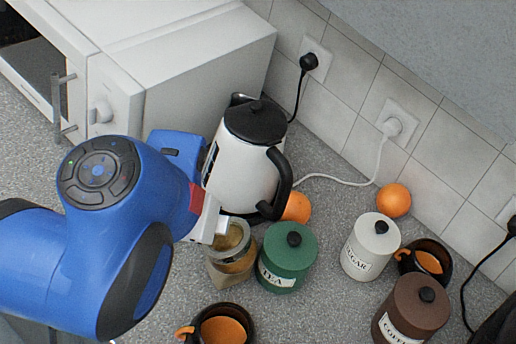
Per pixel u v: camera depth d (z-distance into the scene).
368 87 1.186
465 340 1.083
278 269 0.967
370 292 1.088
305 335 0.983
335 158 1.313
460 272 1.196
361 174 1.304
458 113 1.079
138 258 0.489
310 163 1.275
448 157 1.138
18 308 0.478
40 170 1.038
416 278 0.984
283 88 1.344
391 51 0.705
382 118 1.187
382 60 1.134
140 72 0.923
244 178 1.019
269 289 1.012
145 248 0.494
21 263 0.473
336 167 1.293
